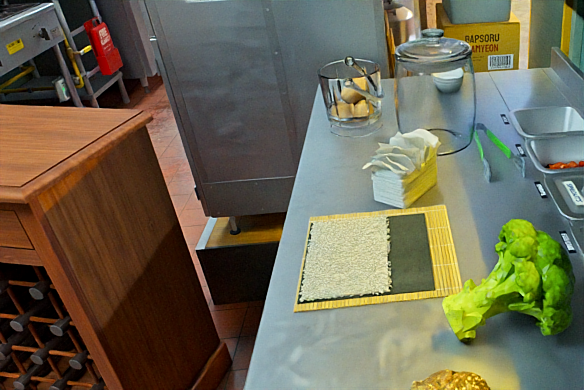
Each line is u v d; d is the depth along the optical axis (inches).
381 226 36.60
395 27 98.87
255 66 65.63
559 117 53.87
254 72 65.99
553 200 39.28
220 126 68.96
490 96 56.75
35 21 113.79
